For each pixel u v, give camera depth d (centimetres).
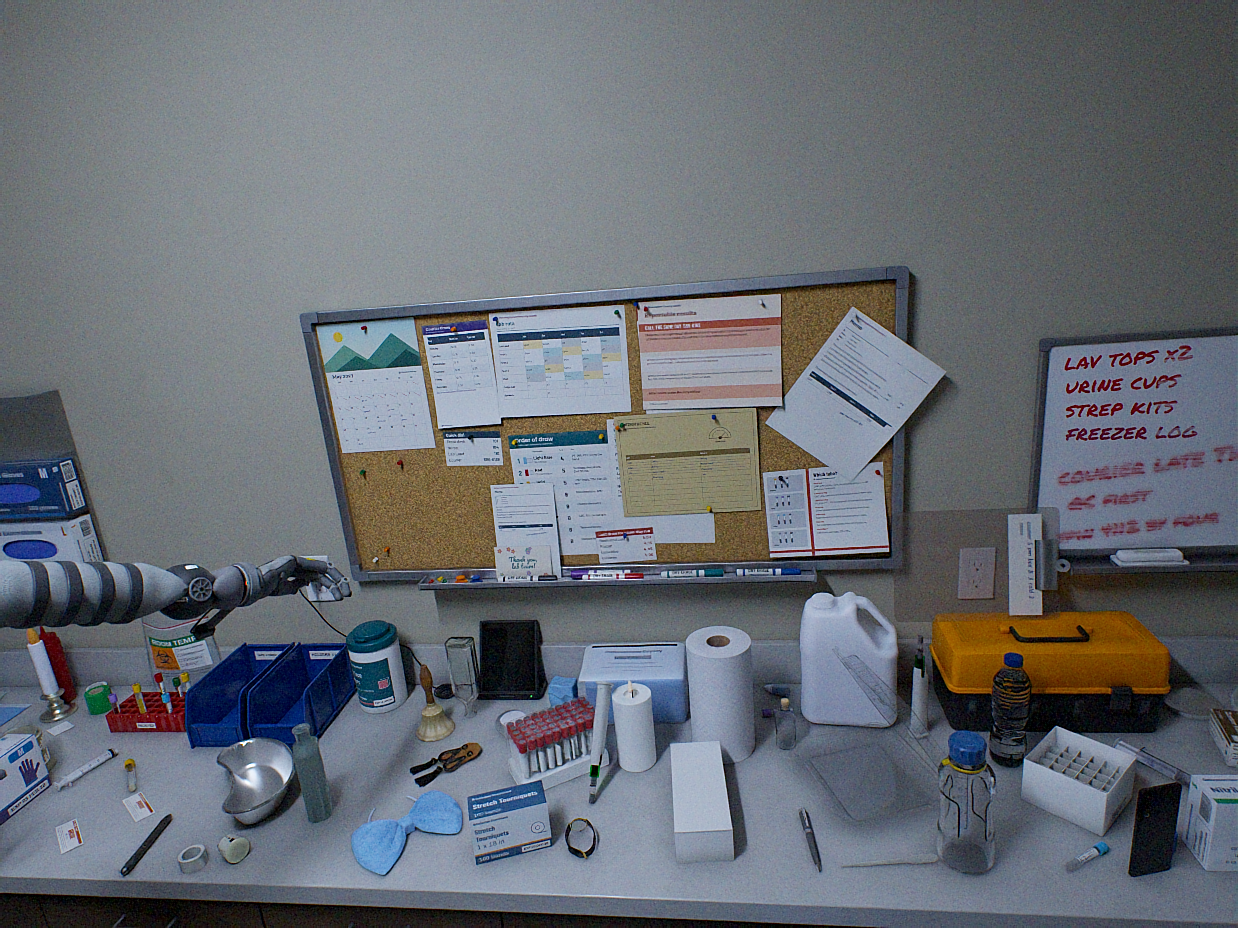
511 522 171.6
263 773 159.8
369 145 153.4
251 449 176.8
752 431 158.6
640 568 170.4
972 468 157.4
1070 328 147.1
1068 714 149.4
